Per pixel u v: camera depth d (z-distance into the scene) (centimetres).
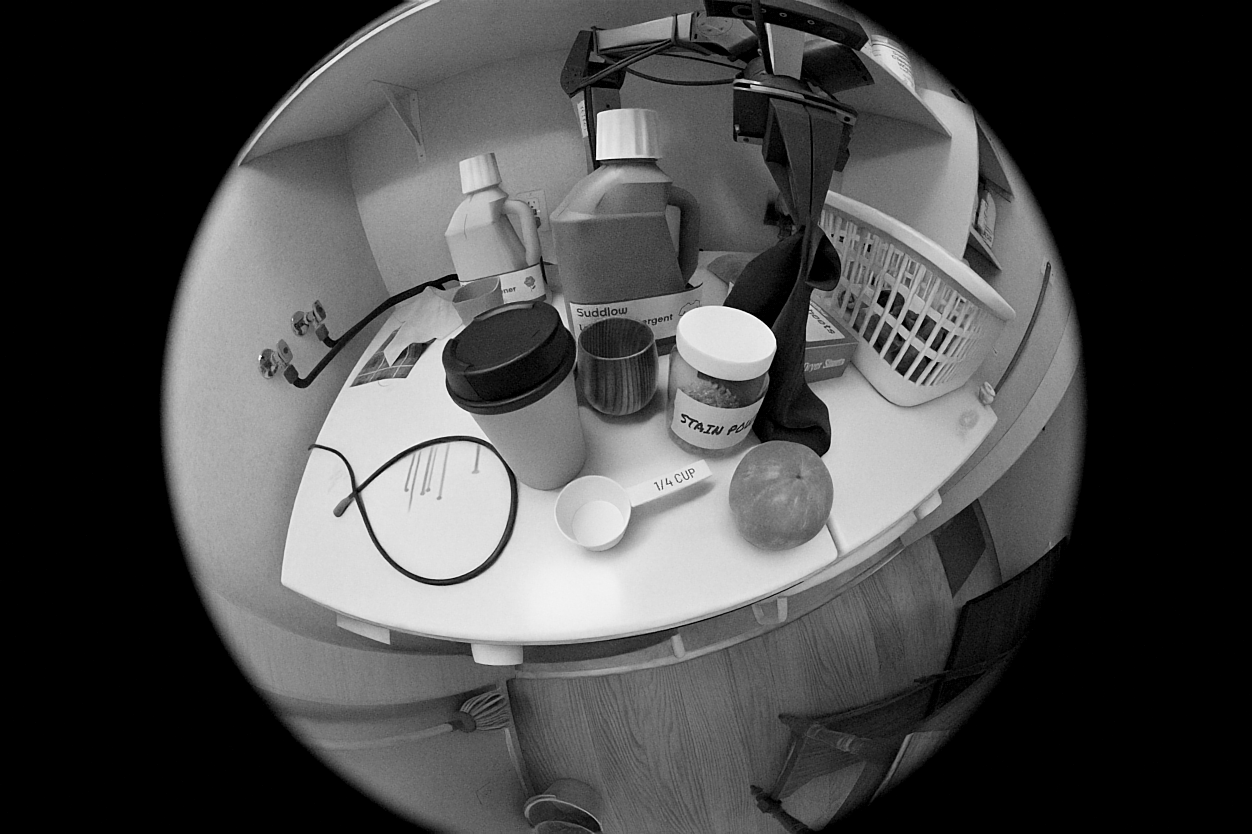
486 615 17.5
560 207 23.4
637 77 34.3
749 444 27.2
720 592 18.5
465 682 46.9
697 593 18.7
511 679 73.4
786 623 83.2
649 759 49.9
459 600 18.1
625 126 17.0
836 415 28.9
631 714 65.4
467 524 22.7
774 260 18.2
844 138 10.5
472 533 22.2
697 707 65.4
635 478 25.6
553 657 30.4
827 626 77.9
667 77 34.4
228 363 11.2
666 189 21.5
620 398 26.1
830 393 31.3
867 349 30.9
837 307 45.6
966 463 60.0
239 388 14.3
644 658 81.3
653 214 22.7
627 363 23.8
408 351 40.9
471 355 15.4
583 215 21.9
